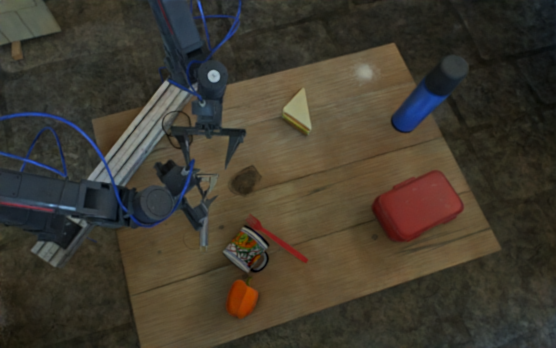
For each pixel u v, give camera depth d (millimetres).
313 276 919
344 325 1601
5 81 1927
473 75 2003
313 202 977
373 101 1073
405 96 1081
